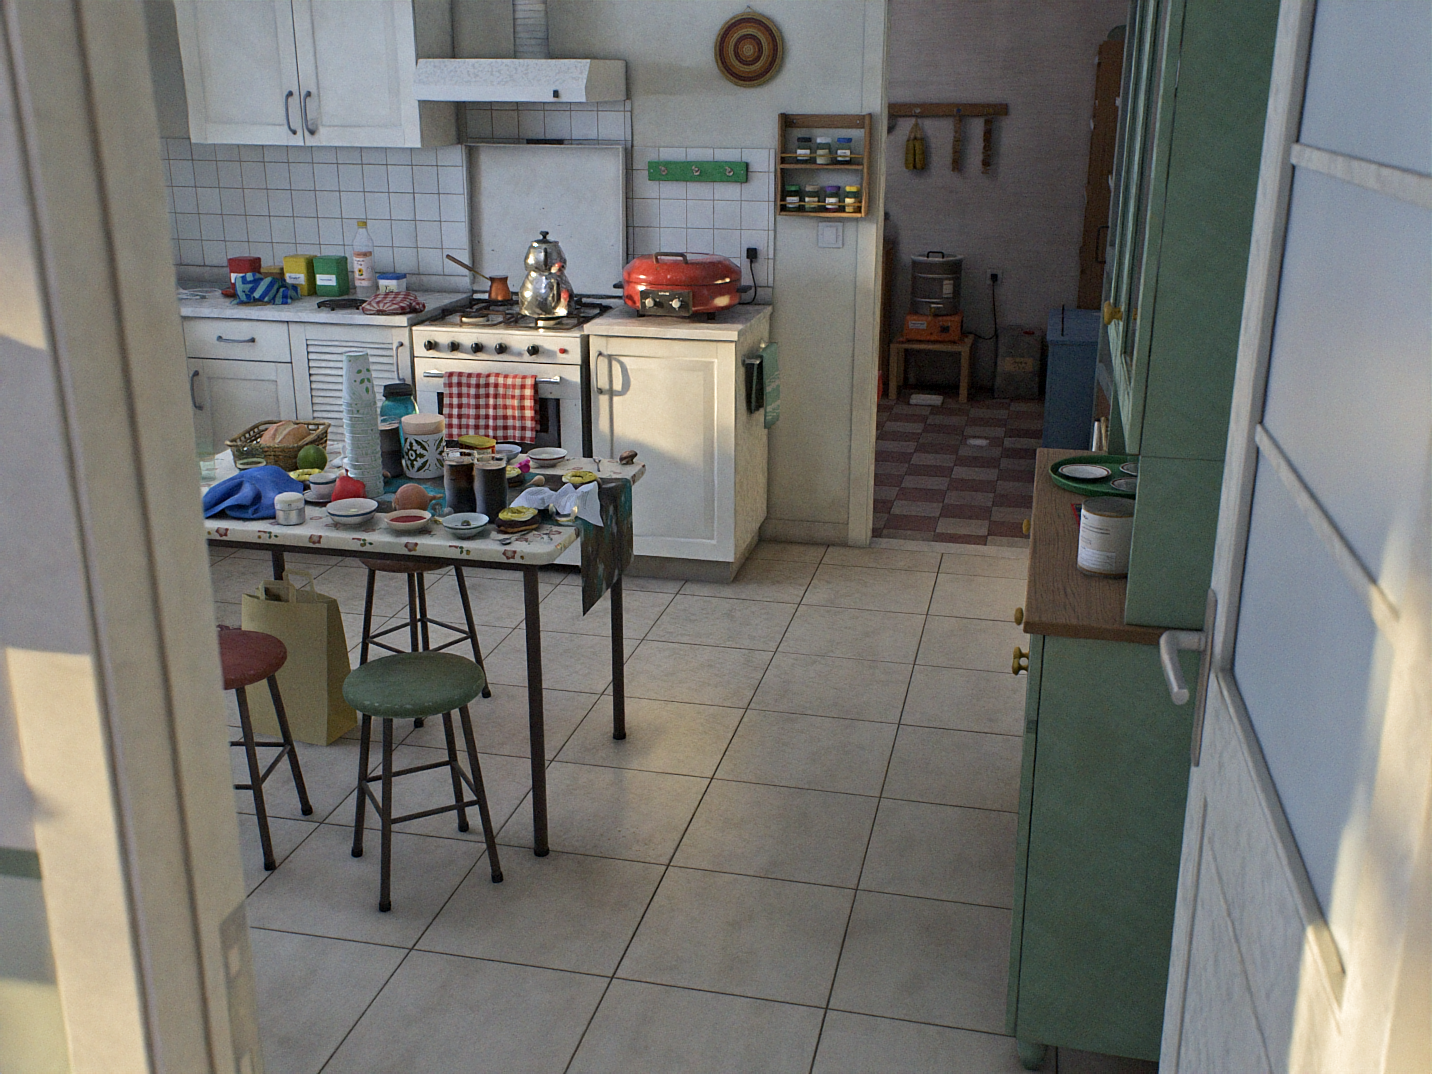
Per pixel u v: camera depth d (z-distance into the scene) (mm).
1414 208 1091
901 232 7933
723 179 5049
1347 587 1213
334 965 2858
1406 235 1107
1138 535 2216
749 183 5050
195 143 5485
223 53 5008
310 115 5001
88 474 932
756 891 3111
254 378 5085
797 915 3024
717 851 3269
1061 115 7568
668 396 4753
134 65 950
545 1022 2686
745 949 2907
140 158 962
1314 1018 1172
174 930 1066
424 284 5426
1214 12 1979
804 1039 2640
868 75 4852
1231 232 2057
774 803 3484
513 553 2971
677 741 3805
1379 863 1011
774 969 2843
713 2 4904
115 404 953
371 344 4947
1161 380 2139
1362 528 1177
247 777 3613
